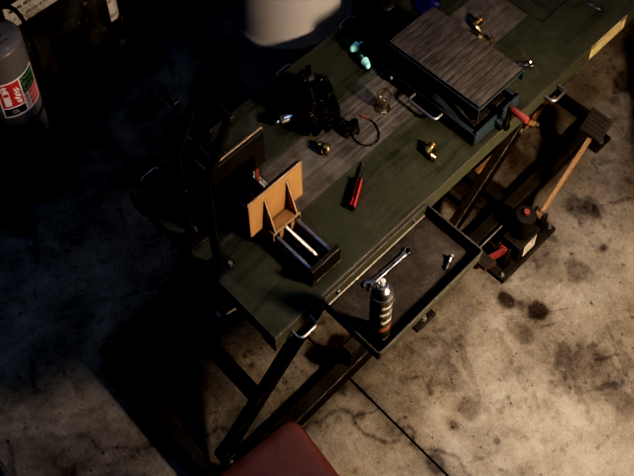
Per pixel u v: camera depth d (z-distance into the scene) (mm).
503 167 3421
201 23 3918
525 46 2927
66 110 3675
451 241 2593
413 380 2961
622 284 3123
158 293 3184
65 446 2888
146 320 2936
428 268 2547
